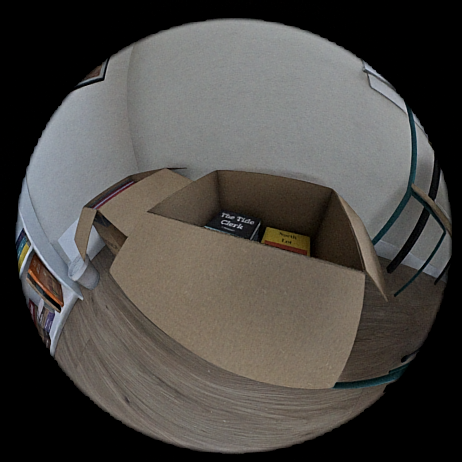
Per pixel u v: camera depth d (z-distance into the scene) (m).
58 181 0.214
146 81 0.273
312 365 0.076
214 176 0.452
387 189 0.278
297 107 0.287
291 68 0.163
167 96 0.367
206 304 0.135
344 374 0.141
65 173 0.249
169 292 0.148
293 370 0.078
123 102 0.362
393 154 0.173
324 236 0.337
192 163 0.621
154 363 0.226
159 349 0.267
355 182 0.361
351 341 0.075
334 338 0.086
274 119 0.356
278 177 0.378
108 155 0.512
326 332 0.093
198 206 0.421
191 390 0.177
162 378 0.191
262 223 0.522
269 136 0.411
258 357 0.095
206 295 0.141
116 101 0.306
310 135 0.343
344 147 0.304
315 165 0.410
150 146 0.623
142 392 0.124
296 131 0.356
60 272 0.227
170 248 0.184
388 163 0.215
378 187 0.305
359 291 0.104
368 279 0.377
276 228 0.507
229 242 0.173
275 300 0.126
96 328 0.248
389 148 0.173
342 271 0.123
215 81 0.288
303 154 0.405
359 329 0.242
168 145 0.586
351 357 0.178
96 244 0.564
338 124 0.257
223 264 0.158
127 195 0.323
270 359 0.091
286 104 0.295
